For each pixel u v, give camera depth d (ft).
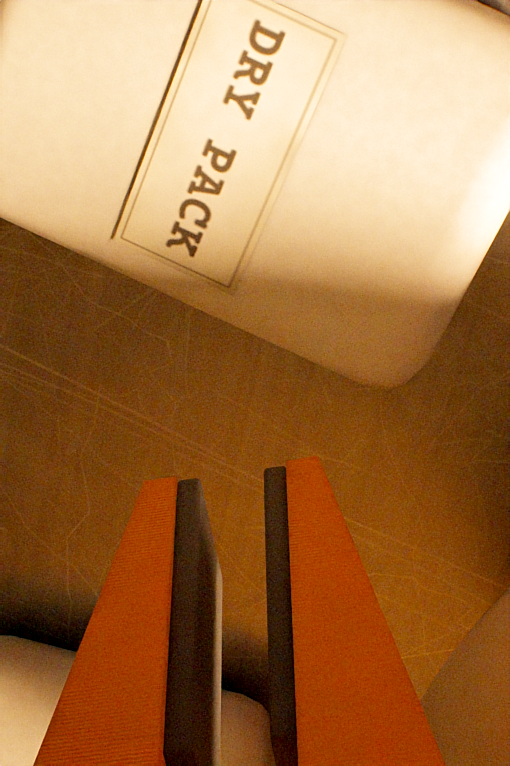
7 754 0.899
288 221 0.695
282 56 0.657
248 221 0.698
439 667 0.867
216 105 0.674
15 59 0.686
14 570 0.901
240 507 0.844
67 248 0.789
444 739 0.626
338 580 0.392
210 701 0.399
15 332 0.820
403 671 0.360
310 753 0.342
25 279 0.803
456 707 0.630
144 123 0.687
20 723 0.884
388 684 0.357
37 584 0.902
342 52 0.652
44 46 0.680
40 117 0.697
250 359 0.797
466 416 0.786
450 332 0.764
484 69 0.644
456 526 0.819
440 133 0.659
